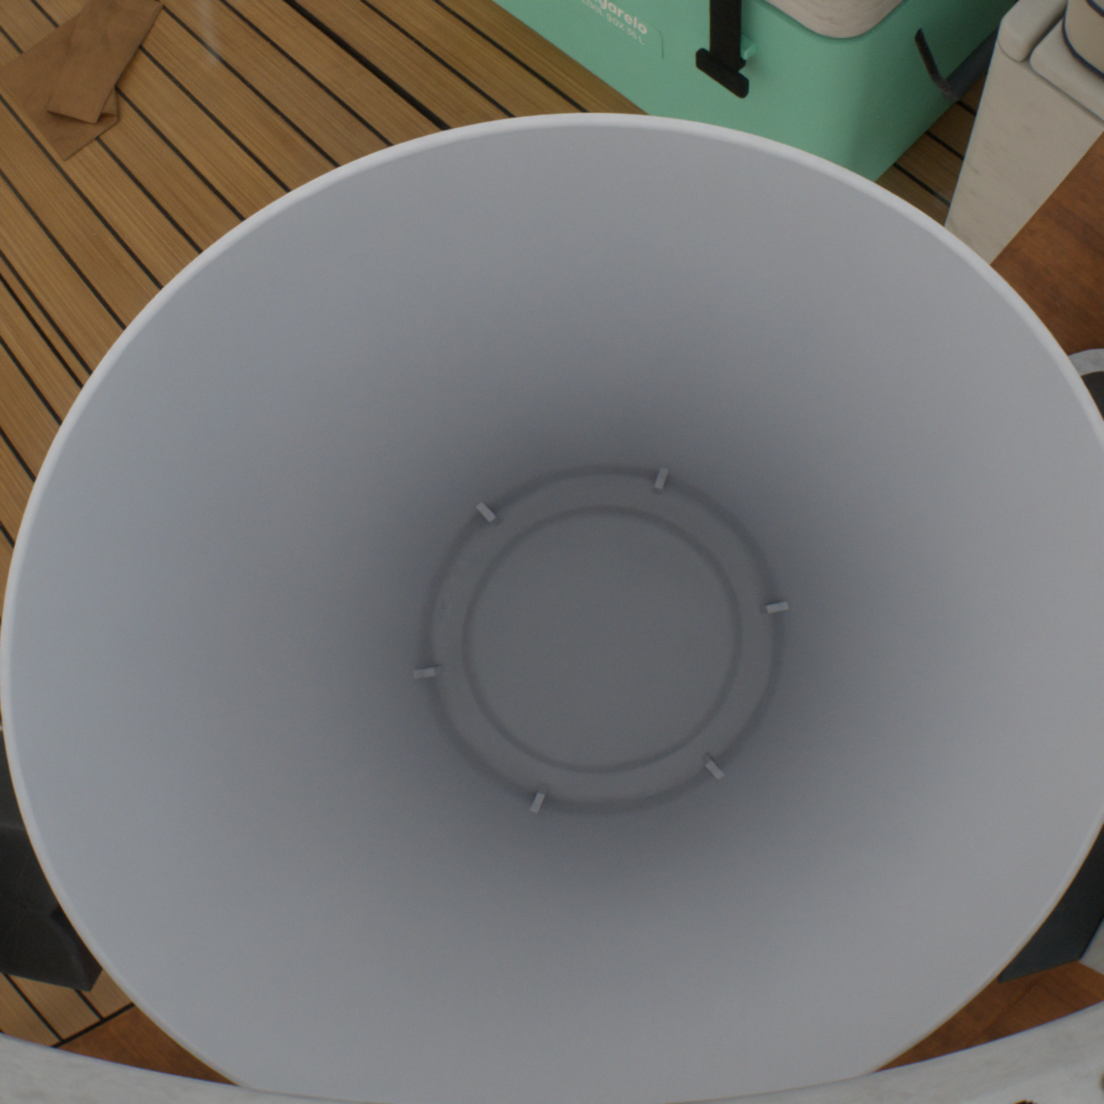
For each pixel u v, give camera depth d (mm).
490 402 136
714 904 112
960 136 1228
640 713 166
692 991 91
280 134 1377
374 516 140
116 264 1320
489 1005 93
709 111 1178
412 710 157
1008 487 87
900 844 93
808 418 119
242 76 1433
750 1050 74
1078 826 66
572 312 116
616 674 168
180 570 102
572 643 170
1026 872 69
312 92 1402
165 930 79
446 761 156
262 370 100
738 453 143
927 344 89
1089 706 72
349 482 129
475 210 94
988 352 82
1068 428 75
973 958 66
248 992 80
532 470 168
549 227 98
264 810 106
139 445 91
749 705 165
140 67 1470
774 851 116
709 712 165
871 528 120
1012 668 87
